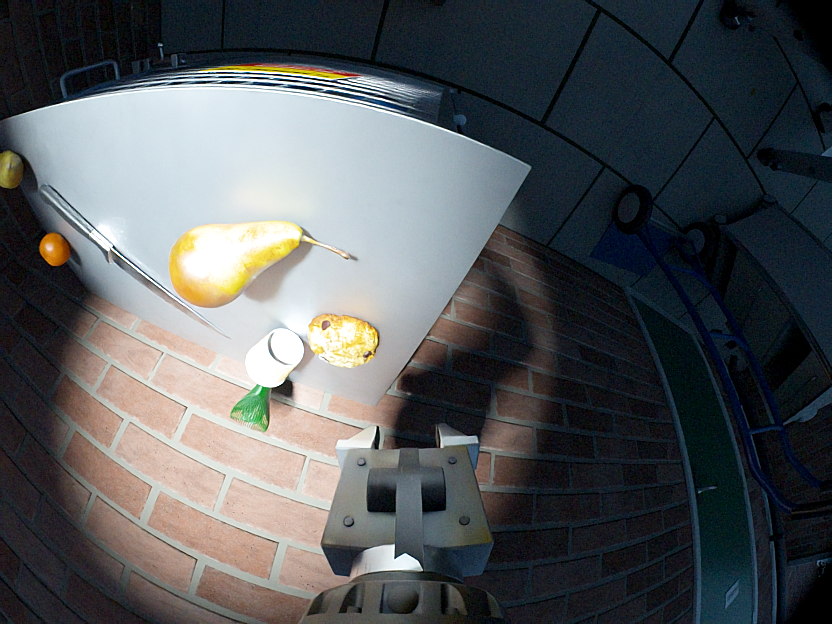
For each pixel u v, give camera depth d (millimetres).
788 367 332
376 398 421
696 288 903
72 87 319
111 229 223
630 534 357
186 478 299
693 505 394
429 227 168
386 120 120
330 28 555
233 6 468
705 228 602
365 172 146
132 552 194
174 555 220
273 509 315
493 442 463
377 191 155
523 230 1014
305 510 327
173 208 188
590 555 330
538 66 536
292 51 621
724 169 466
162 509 256
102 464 252
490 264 822
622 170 686
